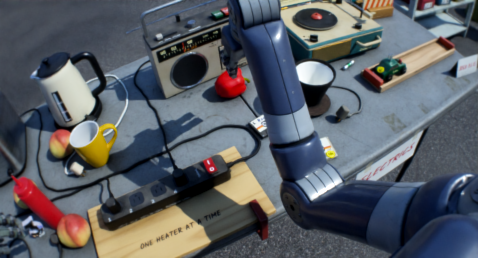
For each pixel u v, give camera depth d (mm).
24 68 2636
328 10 1041
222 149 779
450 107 832
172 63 848
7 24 3820
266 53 421
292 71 438
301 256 1286
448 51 972
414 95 855
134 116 885
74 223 579
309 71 824
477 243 109
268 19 424
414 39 1064
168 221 639
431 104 824
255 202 644
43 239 624
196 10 2894
